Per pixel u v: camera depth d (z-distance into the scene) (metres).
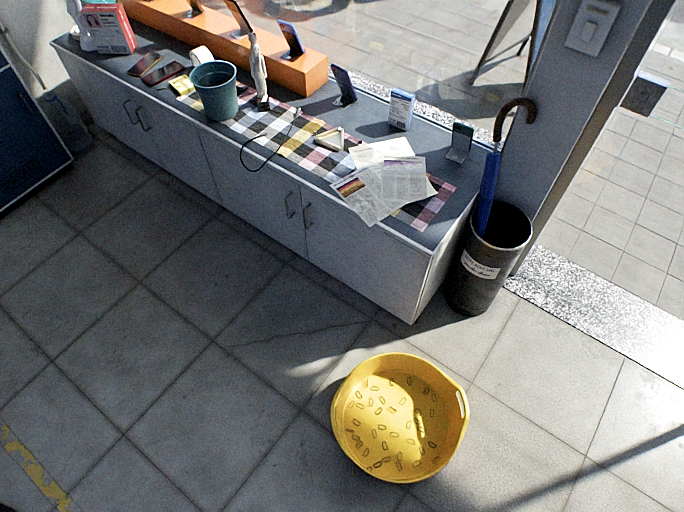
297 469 1.462
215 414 1.564
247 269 1.906
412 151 1.507
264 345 1.711
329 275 1.887
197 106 1.652
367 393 1.601
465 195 1.395
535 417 1.550
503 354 1.684
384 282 1.564
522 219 1.473
